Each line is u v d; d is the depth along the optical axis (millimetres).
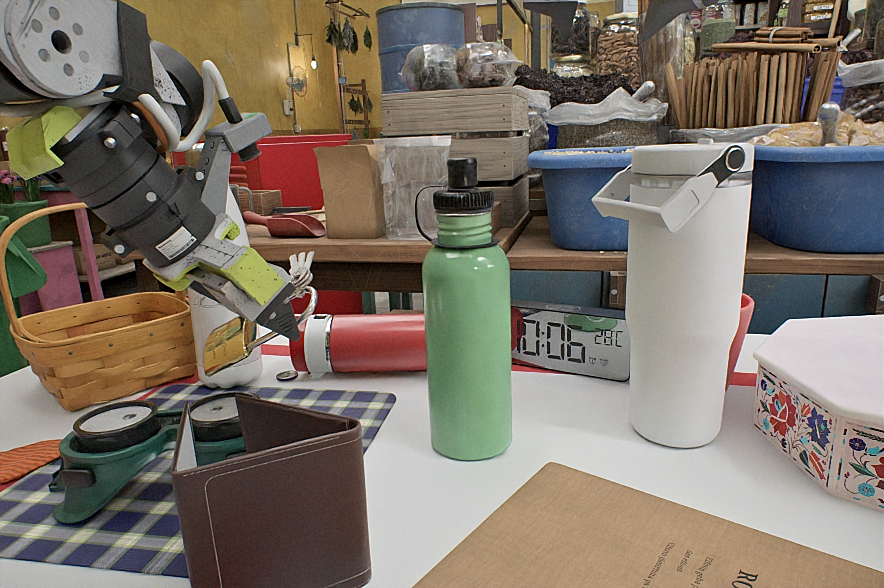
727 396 591
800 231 897
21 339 598
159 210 380
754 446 498
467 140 1096
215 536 309
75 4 322
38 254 3270
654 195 450
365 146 1000
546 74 1676
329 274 1105
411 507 436
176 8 5000
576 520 407
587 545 382
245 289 368
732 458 482
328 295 2227
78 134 346
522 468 480
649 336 479
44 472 501
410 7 1949
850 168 824
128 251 393
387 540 401
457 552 381
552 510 419
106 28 341
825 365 475
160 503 450
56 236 3948
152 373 649
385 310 3440
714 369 476
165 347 655
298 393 636
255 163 1976
